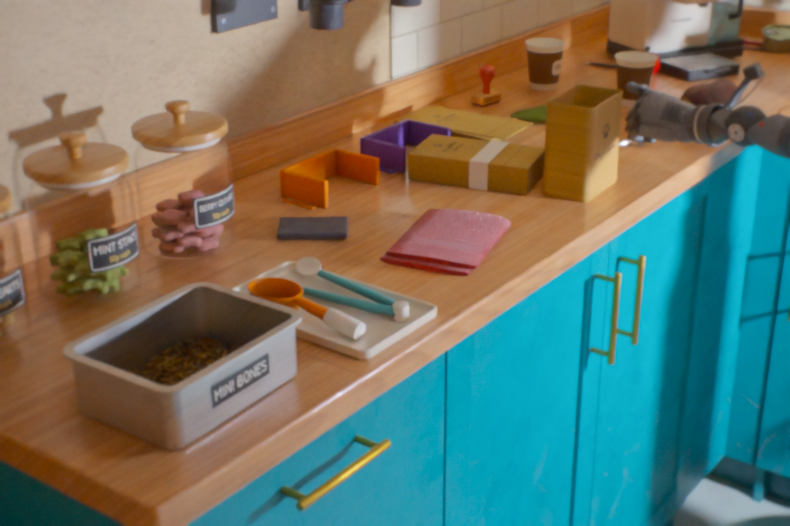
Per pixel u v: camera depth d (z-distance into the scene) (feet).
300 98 6.617
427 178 6.230
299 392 4.229
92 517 3.893
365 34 6.954
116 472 3.770
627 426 6.922
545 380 5.861
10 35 4.996
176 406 3.807
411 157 6.219
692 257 7.128
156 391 3.755
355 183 6.231
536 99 7.679
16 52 5.040
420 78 7.426
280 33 6.355
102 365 3.906
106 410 3.989
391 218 5.771
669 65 8.177
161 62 5.718
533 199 6.002
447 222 5.587
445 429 5.110
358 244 5.473
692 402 7.693
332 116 6.802
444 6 7.503
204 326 4.546
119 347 4.213
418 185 6.199
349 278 5.016
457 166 6.137
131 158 5.709
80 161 4.747
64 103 5.308
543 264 5.292
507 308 5.114
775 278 7.908
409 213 5.831
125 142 5.654
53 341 4.597
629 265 6.374
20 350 4.530
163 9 5.648
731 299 7.880
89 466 3.801
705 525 8.378
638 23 8.331
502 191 6.094
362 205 5.934
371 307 4.743
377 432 4.658
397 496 4.904
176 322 4.434
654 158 6.584
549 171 5.990
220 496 3.817
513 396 5.616
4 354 4.501
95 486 3.742
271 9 6.192
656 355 7.030
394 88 7.227
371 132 7.044
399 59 7.248
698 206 7.005
